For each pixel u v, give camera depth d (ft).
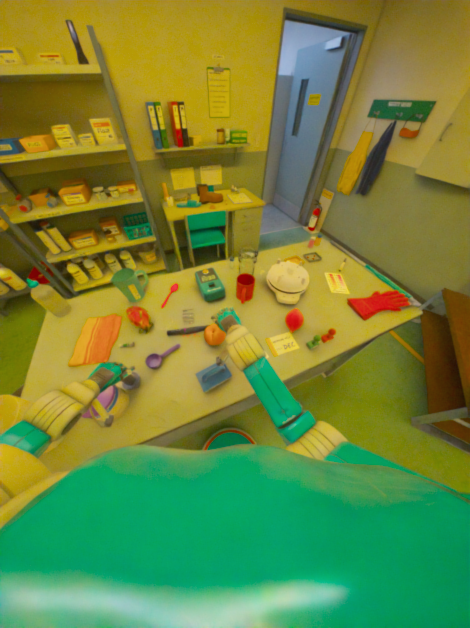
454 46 4.036
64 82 3.956
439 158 4.675
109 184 5.720
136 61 4.135
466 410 3.016
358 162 6.809
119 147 4.230
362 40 5.264
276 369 1.961
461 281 5.293
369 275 3.005
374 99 5.847
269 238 9.348
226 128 5.794
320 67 6.557
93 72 3.285
